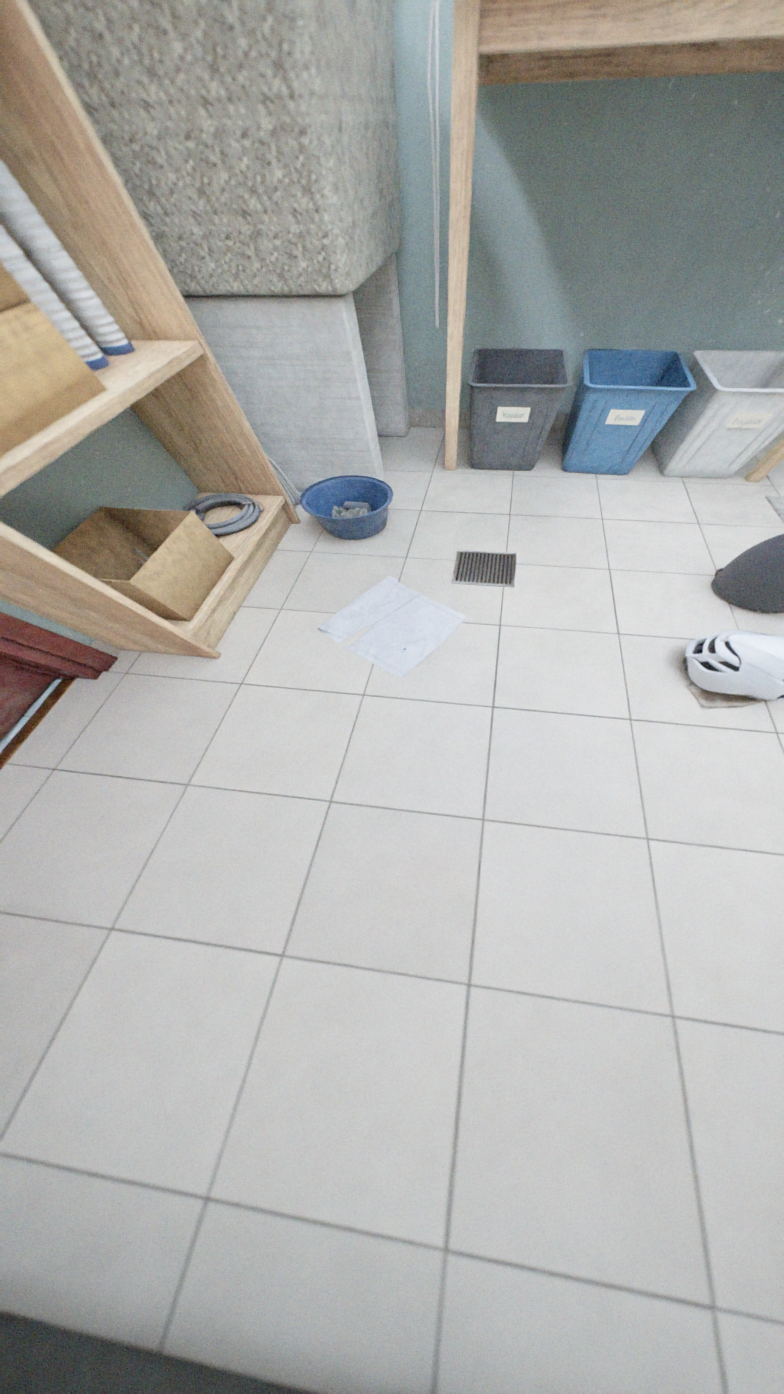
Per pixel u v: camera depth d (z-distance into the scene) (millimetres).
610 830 624
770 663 648
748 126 746
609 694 769
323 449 1042
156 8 441
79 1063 483
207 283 697
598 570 977
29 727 755
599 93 729
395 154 787
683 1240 397
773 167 790
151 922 567
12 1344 362
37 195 502
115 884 597
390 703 770
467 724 739
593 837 619
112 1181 429
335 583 973
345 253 647
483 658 828
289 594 954
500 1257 394
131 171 569
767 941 537
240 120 513
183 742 732
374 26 601
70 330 539
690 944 537
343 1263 394
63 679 820
